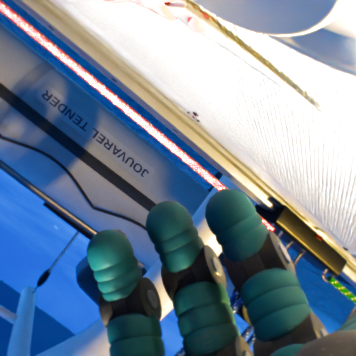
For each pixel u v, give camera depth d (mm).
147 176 1370
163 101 466
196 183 1560
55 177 1301
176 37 270
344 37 78
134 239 1404
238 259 81
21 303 1807
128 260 89
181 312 85
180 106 461
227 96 305
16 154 1274
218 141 485
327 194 346
